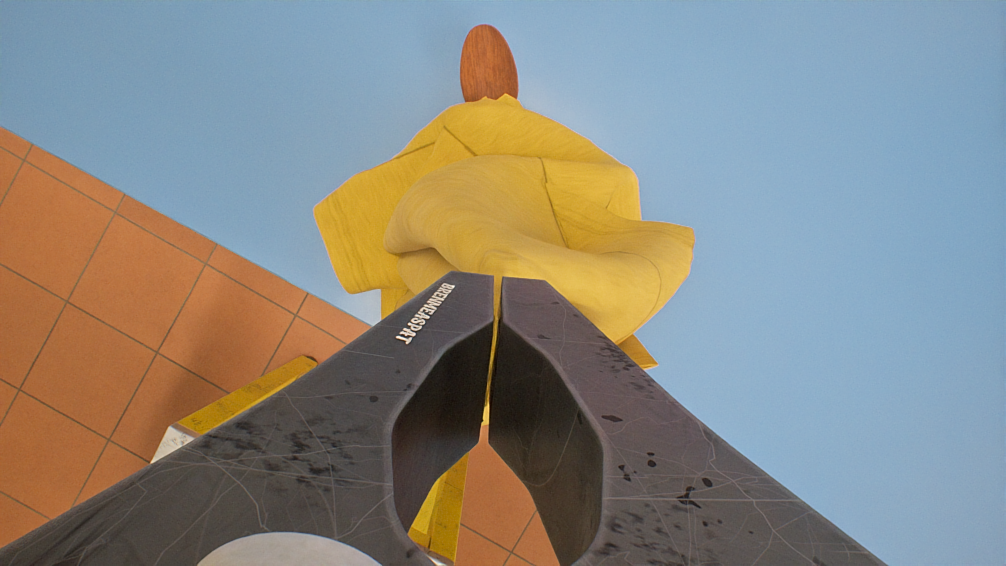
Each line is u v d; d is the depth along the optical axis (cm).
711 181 38.9
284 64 38.7
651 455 6.8
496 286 11.4
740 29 38.5
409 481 8.0
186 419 68.4
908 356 39.5
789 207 39.0
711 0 38.4
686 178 38.9
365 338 8.6
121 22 38.6
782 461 39.8
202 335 112.3
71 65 38.7
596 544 5.5
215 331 112.3
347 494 5.7
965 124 38.7
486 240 13.8
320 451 6.2
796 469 39.9
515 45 38.6
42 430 113.4
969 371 39.5
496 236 14.4
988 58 38.5
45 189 111.1
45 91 38.8
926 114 38.7
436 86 38.7
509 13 38.5
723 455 6.9
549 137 37.0
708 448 7.0
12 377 112.9
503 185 27.9
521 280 11.3
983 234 39.0
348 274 38.1
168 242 111.5
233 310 112.1
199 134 38.9
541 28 38.5
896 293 39.3
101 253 111.7
